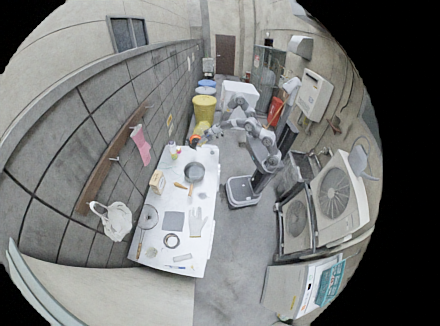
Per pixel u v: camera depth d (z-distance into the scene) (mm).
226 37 3744
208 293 1132
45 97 243
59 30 297
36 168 268
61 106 326
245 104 918
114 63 508
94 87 456
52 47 356
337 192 552
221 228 1622
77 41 537
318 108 965
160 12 1467
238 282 1160
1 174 127
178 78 1654
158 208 1050
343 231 378
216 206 1813
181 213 1007
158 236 915
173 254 828
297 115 1657
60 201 373
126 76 649
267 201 1738
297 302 383
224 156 2319
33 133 240
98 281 353
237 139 2544
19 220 182
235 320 817
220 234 1576
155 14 1363
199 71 3701
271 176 1226
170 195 1109
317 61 739
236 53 4252
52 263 257
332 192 613
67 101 346
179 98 1847
